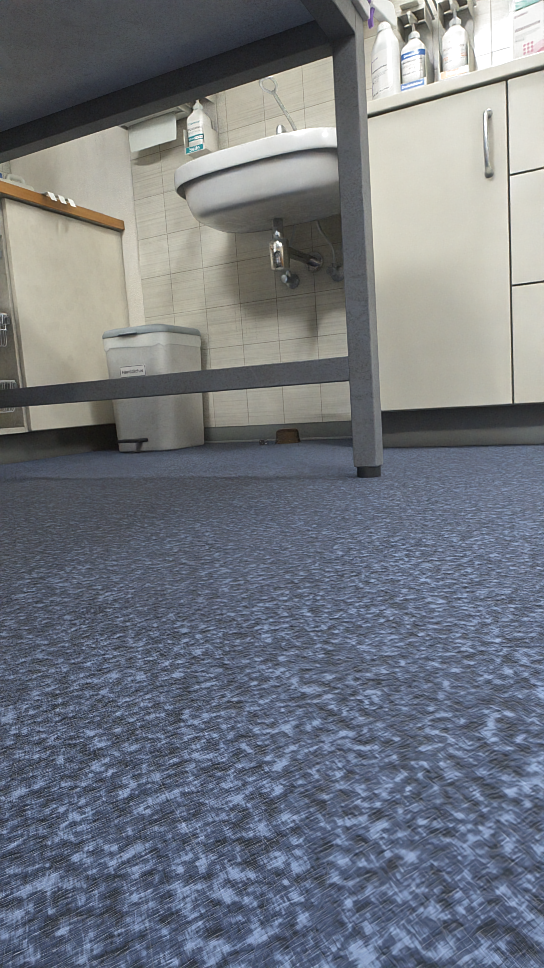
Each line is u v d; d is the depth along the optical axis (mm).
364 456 1153
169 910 196
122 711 327
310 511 858
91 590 552
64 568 637
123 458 2008
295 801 244
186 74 1201
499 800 237
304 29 1090
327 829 227
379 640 397
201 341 2433
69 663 394
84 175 2583
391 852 214
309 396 2261
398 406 1633
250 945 181
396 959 174
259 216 1890
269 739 290
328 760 270
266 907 194
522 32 1420
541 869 202
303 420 2285
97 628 454
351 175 1091
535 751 267
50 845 229
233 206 1818
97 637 436
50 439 2280
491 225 1472
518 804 234
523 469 1126
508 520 717
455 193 1497
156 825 236
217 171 1793
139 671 375
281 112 2157
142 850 223
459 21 1811
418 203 1539
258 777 262
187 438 2294
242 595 508
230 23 1076
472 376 1540
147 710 326
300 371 1185
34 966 179
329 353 2203
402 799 241
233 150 1738
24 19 1027
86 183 2584
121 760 281
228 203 1814
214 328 2398
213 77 1177
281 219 1923
